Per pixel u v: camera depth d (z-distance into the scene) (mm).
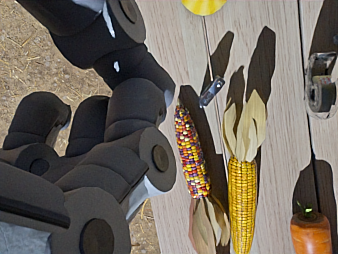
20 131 98
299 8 528
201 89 553
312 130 562
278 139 567
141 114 79
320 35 528
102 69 89
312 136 565
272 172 580
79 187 57
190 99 557
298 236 552
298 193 587
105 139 79
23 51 1245
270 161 576
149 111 80
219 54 539
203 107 559
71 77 1259
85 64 89
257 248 613
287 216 597
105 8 78
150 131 76
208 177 557
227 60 541
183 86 553
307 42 531
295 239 561
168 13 528
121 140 75
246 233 562
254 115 503
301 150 570
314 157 574
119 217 57
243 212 551
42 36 1231
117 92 84
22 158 92
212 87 510
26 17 1218
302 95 549
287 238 606
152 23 532
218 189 591
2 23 1226
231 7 523
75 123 96
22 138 96
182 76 549
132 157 68
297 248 566
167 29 534
